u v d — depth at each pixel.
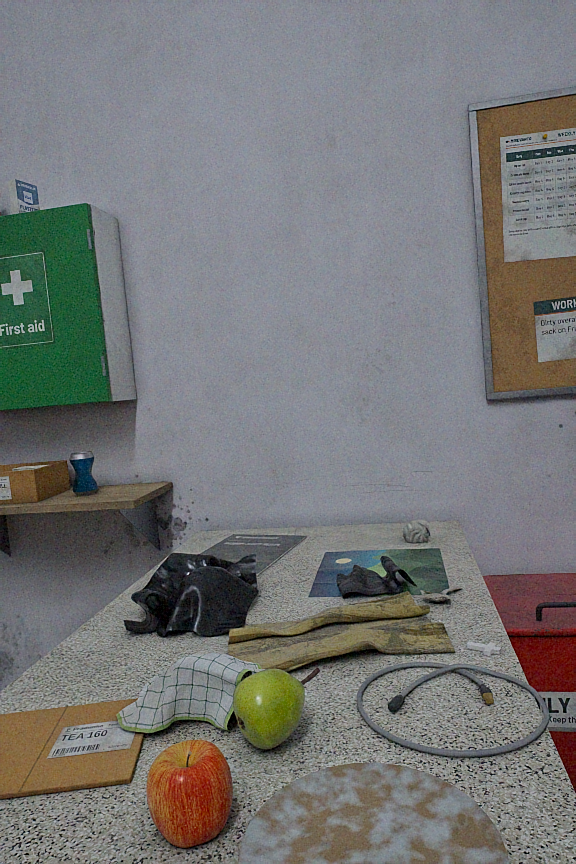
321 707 0.710
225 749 0.645
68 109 1.641
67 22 1.619
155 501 1.700
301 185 1.547
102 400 1.518
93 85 1.622
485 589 1.037
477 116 1.441
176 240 1.620
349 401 1.575
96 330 1.504
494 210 1.453
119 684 0.812
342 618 0.927
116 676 0.836
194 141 1.586
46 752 0.657
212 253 1.605
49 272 1.512
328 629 0.927
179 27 1.566
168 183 1.609
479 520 1.542
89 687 0.811
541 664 1.196
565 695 1.194
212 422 1.648
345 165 1.522
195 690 0.688
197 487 1.673
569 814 0.510
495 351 1.482
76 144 1.646
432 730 0.646
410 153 1.491
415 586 1.078
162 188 1.614
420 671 0.774
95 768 0.620
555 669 1.192
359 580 1.073
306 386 1.592
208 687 0.687
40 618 1.802
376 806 0.531
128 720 0.699
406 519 1.576
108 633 0.991
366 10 1.480
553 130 1.414
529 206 1.438
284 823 0.518
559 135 1.412
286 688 0.633
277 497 1.634
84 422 1.717
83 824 0.550
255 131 1.555
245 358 1.615
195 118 1.580
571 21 1.400
